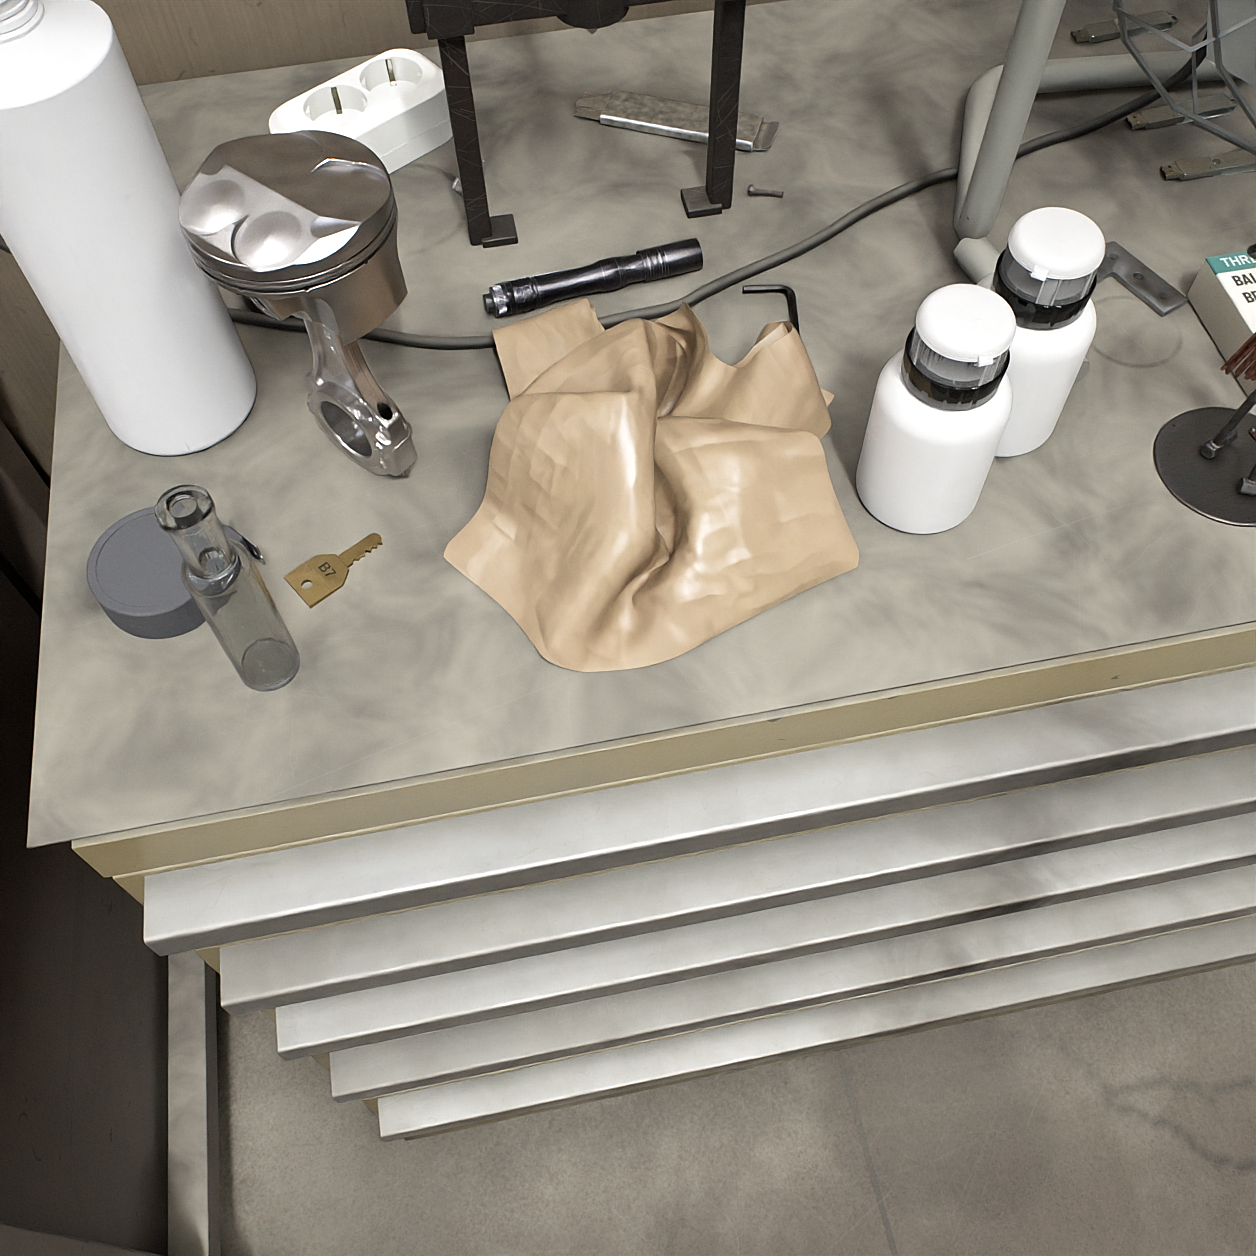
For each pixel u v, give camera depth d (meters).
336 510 0.637
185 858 0.589
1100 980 1.154
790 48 0.839
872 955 0.974
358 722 0.572
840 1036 1.131
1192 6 0.858
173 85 0.828
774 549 0.586
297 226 0.494
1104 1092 1.405
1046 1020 1.448
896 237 0.739
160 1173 1.214
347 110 0.775
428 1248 1.331
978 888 0.839
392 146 0.764
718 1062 1.121
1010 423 0.623
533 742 0.565
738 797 0.614
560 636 0.573
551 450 0.574
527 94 0.817
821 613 0.600
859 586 0.608
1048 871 0.844
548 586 0.590
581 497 0.571
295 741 0.568
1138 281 0.710
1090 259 0.550
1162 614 0.597
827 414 0.650
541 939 0.701
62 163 0.498
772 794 0.615
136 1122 1.176
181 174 0.779
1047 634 0.592
